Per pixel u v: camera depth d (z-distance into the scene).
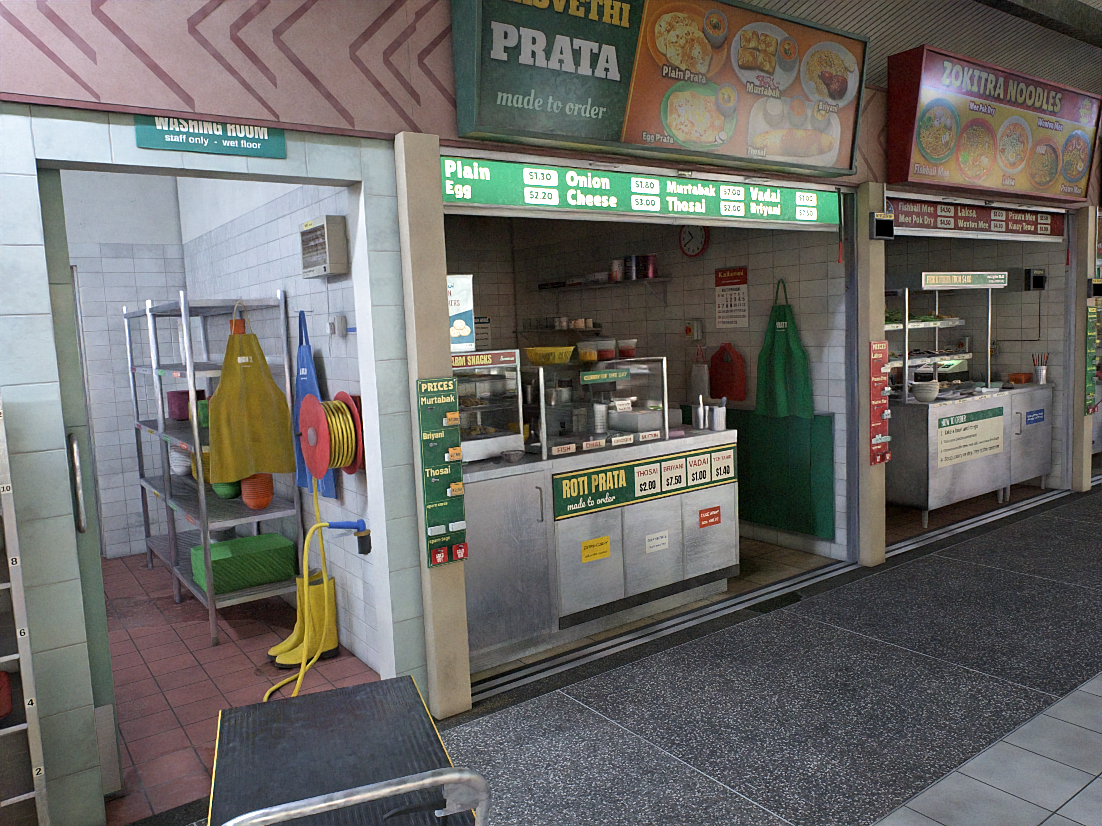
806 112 4.056
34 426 2.396
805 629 3.905
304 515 4.245
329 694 1.984
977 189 5.107
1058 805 2.453
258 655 3.889
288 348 4.166
